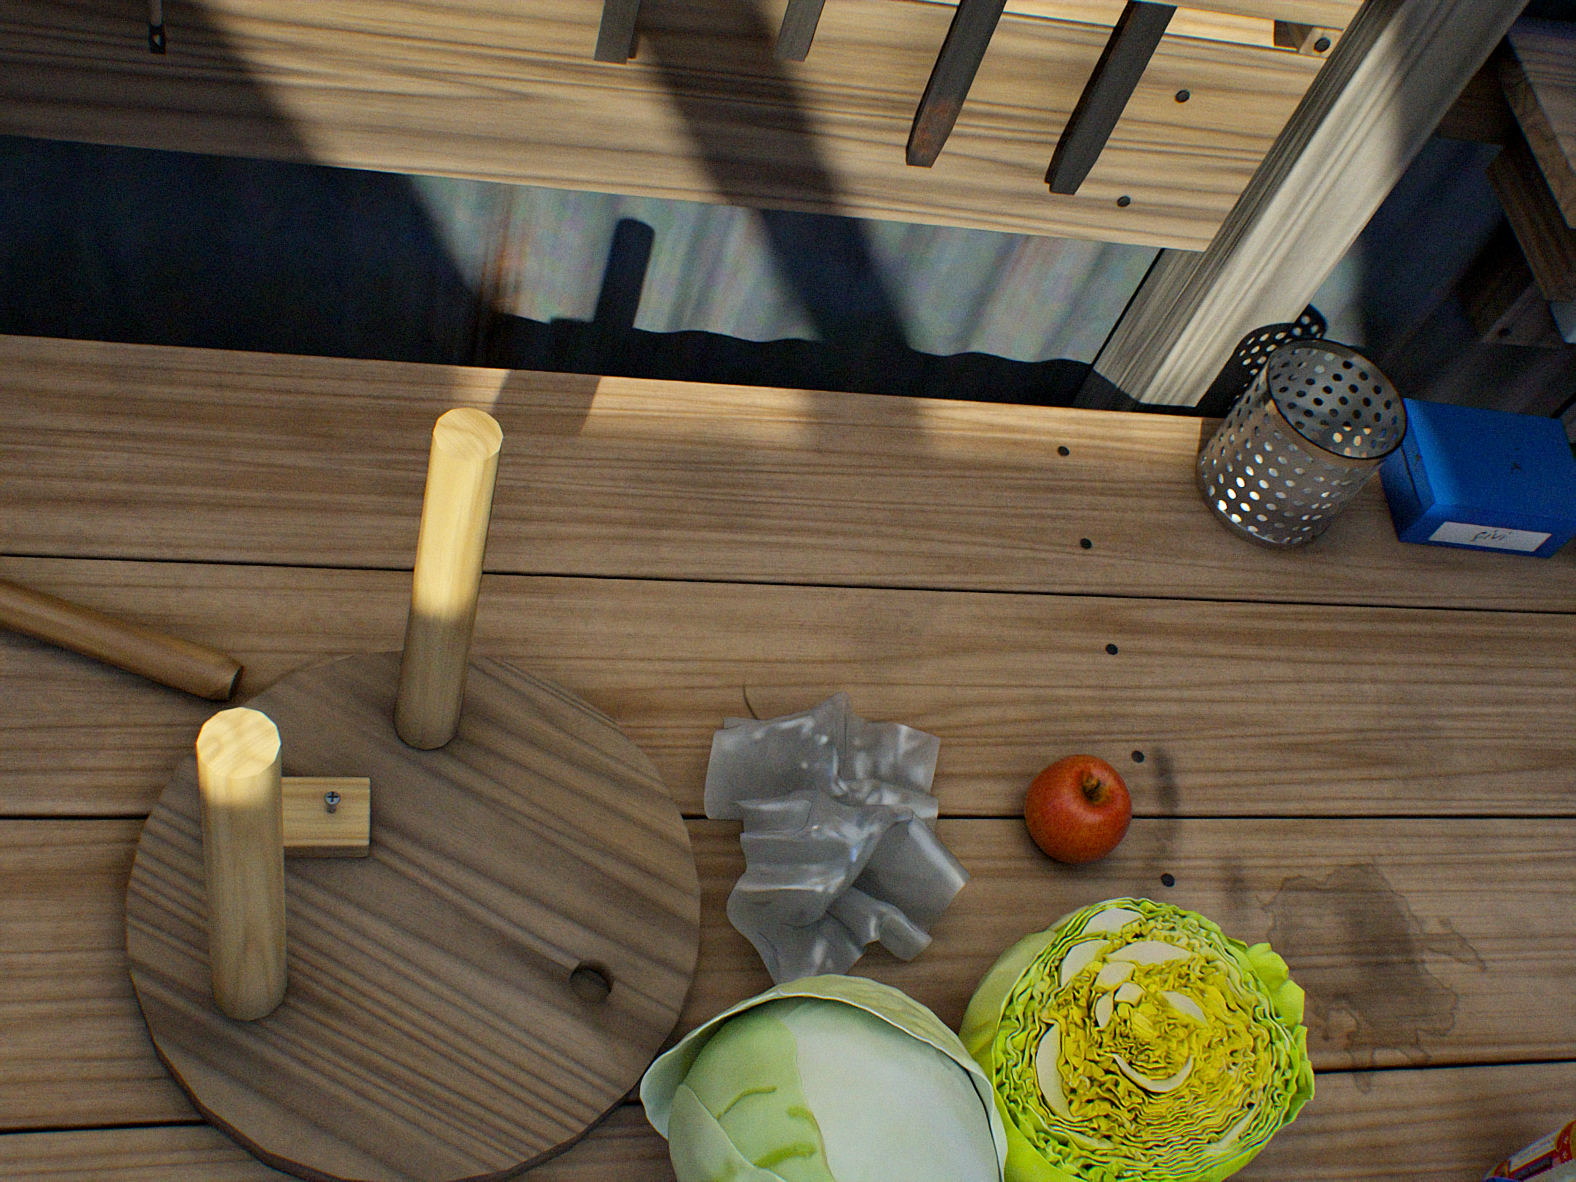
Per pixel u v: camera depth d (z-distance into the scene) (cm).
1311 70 103.5
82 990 86.0
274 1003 83.7
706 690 104.5
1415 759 115.2
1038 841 102.0
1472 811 114.0
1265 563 121.6
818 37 97.1
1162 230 114.2
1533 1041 105.4
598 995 91.1
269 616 99.9
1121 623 115.3
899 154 105.5
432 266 122.1
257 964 78.1
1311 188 111.6
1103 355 136.1
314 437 107.5
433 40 94.2
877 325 132.2
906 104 102.1
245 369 109.0
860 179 107.0
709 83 99.0
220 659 94.8
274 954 78.6
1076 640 113.6
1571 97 103.1
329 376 110.4
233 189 112.5
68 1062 84.0
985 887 101.9
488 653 102.1
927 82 100.8
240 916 73.0
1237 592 119.4
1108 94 98.9
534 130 100.6
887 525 115.0
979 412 122.7
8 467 101.1
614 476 111.6
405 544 104.9
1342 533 125.0
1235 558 121.1
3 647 94.8
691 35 95.9
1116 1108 86.7
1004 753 107.3
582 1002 88.9
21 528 99.1
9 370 104.7
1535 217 110.9
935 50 98.8
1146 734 110.8
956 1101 80.0
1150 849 106.2
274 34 92.7
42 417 103.5
